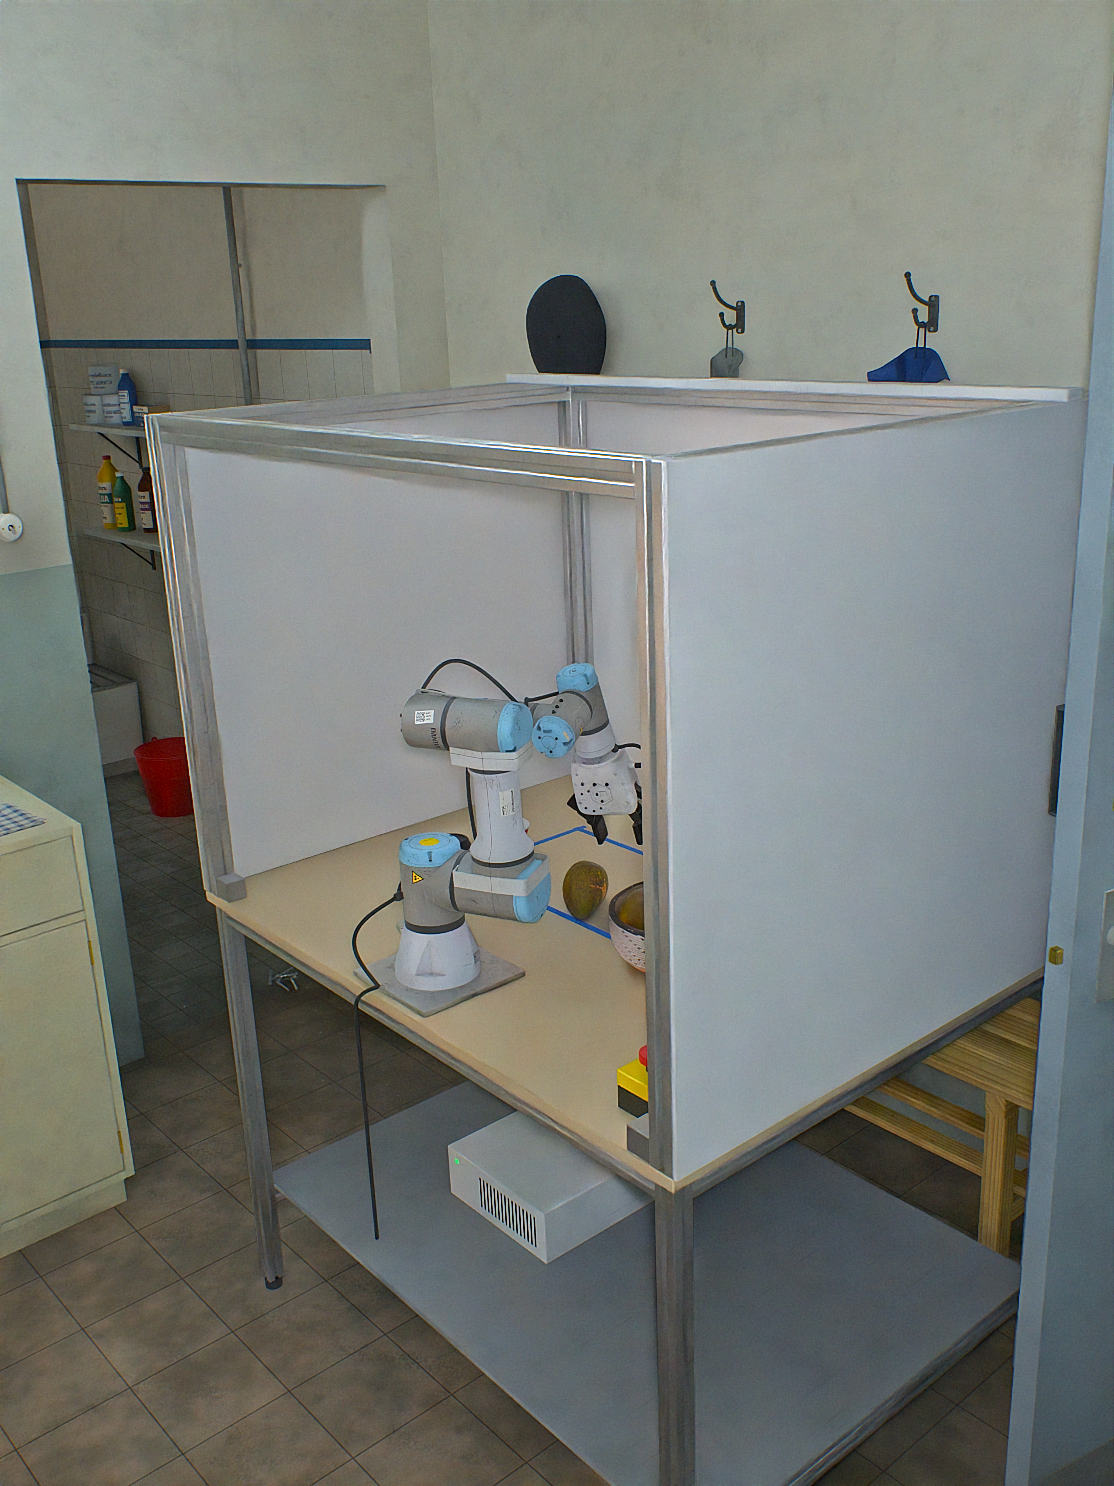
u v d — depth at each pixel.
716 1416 2.025
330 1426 2.334
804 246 2.741
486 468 1.551
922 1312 2.212
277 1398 2.398
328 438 1.785
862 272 2.655
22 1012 2.660
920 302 2.526
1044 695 1.879
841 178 2.642
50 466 3.046
